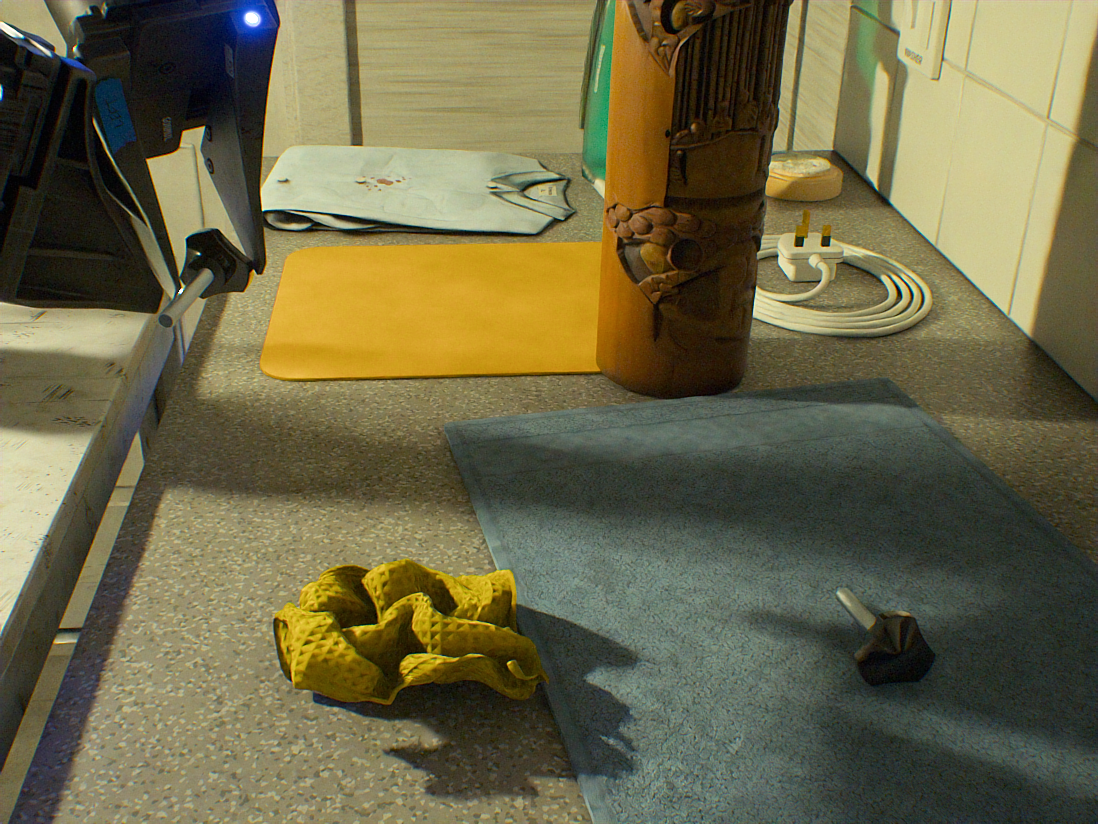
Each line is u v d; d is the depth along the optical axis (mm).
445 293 999
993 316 979
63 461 704
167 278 598
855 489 737
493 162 1284
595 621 622
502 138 1699
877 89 1238
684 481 743
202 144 643
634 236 804
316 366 878
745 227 800
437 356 895
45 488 678
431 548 685
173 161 1735
